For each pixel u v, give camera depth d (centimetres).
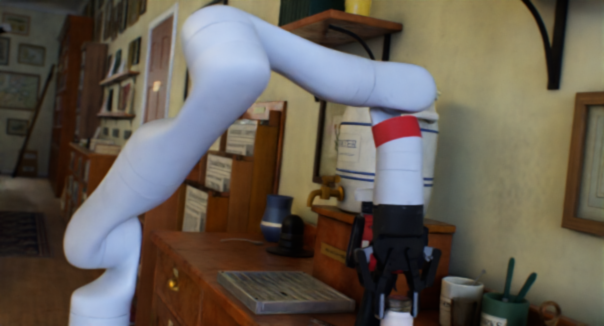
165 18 467.8
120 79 640.6
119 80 655.9
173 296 176.6
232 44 68.7
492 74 134.1
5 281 455.8
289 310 118.6
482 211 133.5
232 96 70.9
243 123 256.0
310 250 189.6
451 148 144.8
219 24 70.1
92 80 792.4
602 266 105.3
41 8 1303.4
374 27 166.1
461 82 143.4
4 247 570.3
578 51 113.6
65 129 974.2
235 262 162.6
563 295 112.3
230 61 67.8
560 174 115.1
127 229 97.5
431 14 156.3
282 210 201.4
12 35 1286.8
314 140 212.9
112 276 100.1
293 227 181.8
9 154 1298.6
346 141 134.9
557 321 99.8
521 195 123.5
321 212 142.8
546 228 117.1
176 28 429.9
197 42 70.0
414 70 89.4
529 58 124.5
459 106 143.4
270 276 140.8
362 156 131.3
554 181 116.2
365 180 130.7
